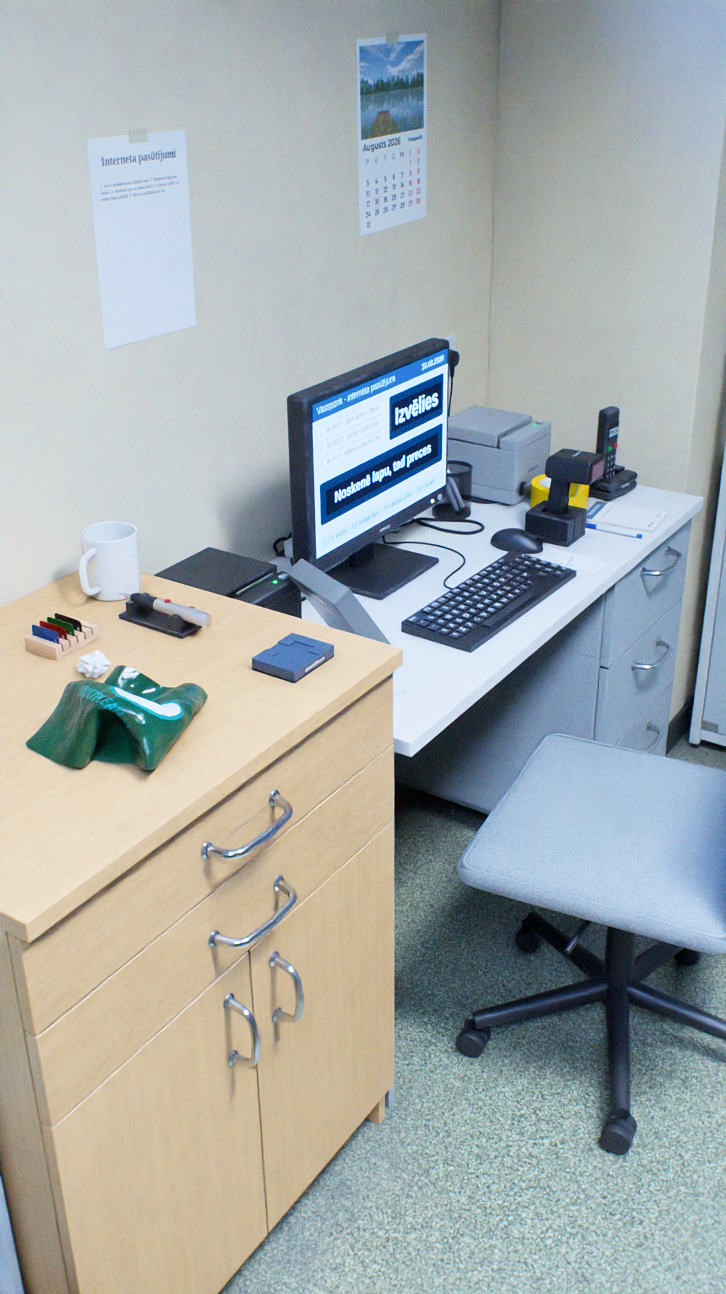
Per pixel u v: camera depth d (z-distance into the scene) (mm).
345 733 1673
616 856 2005
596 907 1929
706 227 2553
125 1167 1490
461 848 2813
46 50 1698
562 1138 2100
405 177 2477
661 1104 2161
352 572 2309
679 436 2756
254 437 2282
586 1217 1964
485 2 2566
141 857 1345
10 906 1241
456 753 2776
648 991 2240
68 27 1719
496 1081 2211
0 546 1844
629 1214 1968
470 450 2619
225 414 2198
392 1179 2032
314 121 2205
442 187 2602
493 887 1998
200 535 2222
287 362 2309
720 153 2484
